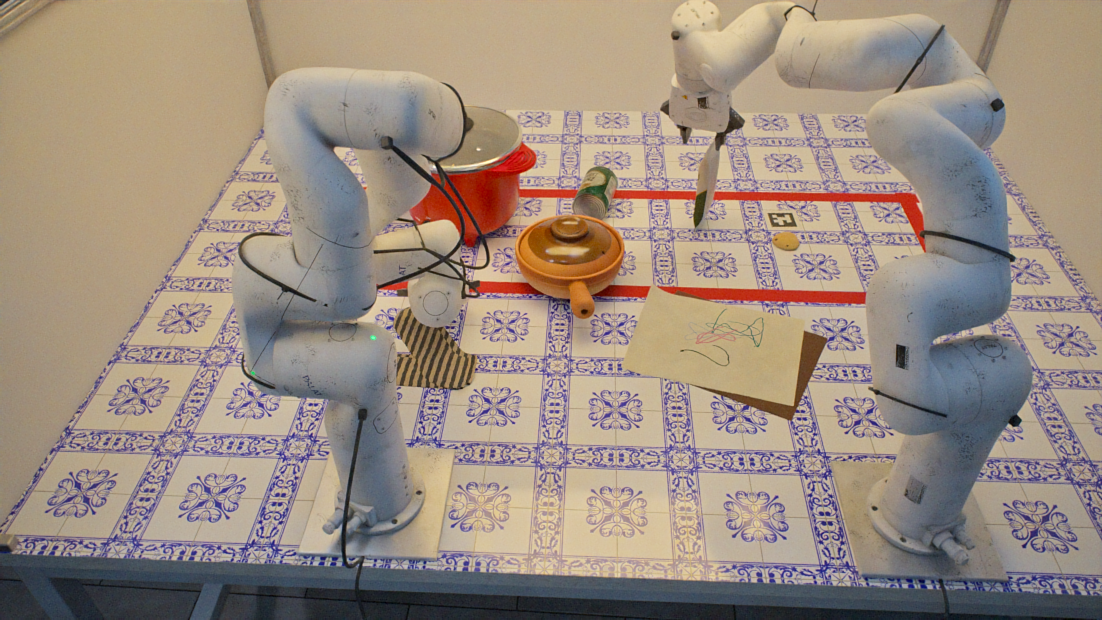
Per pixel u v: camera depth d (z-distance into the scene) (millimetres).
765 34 1209
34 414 1227
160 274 1577
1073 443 1252
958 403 917
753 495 1187
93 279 1365
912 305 892
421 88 871
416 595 1982
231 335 1461
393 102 857
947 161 890
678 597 1132
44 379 1247
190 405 1334
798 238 1662
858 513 1150
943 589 1048
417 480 1191
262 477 1222
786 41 1082
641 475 1216
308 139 869
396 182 1058
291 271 912
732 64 1199
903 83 995
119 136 1430
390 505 1126
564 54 1999
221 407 1330
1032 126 1744
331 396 987
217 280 1581
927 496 1052
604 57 1999
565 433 1279
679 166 1879
